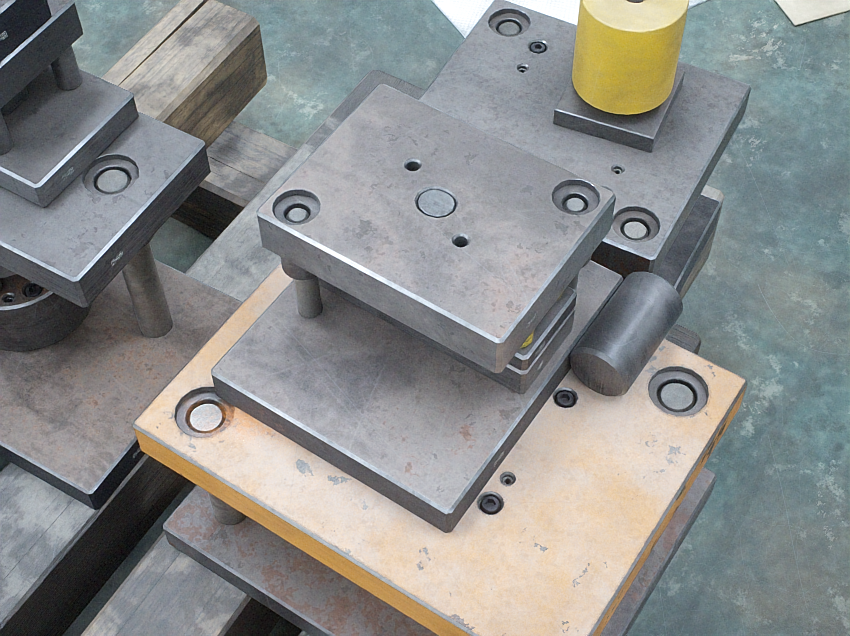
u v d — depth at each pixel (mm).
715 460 942
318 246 594
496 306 572
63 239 681
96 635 724
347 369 647
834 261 1046
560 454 643
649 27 693
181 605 733
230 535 734
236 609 732
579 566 608
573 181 616
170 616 730
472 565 609
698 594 882
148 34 1006
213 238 1068
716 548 902
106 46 1202
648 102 737
